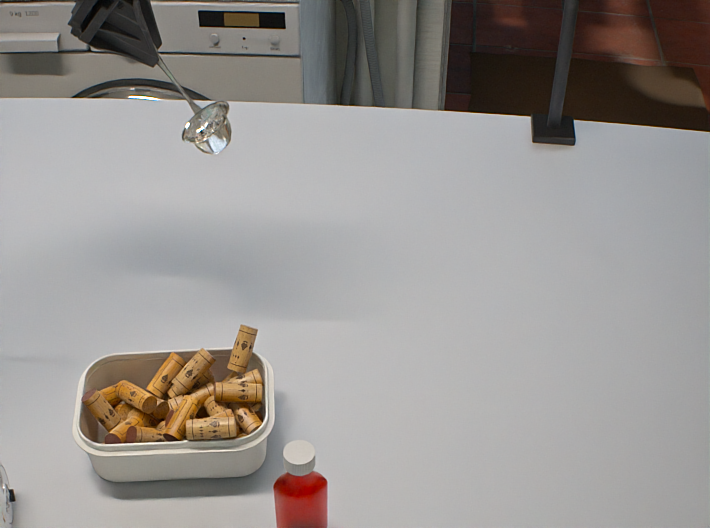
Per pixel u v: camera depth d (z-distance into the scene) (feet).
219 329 3.899
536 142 4.585
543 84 9.775
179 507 3.378
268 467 3.466
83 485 3.455
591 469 3.393
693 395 3.580
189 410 3.324
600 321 3.836
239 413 3.401
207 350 3.513
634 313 3.856
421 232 4.210
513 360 3.726
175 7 5.593
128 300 4.029
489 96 9.641
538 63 9.992
